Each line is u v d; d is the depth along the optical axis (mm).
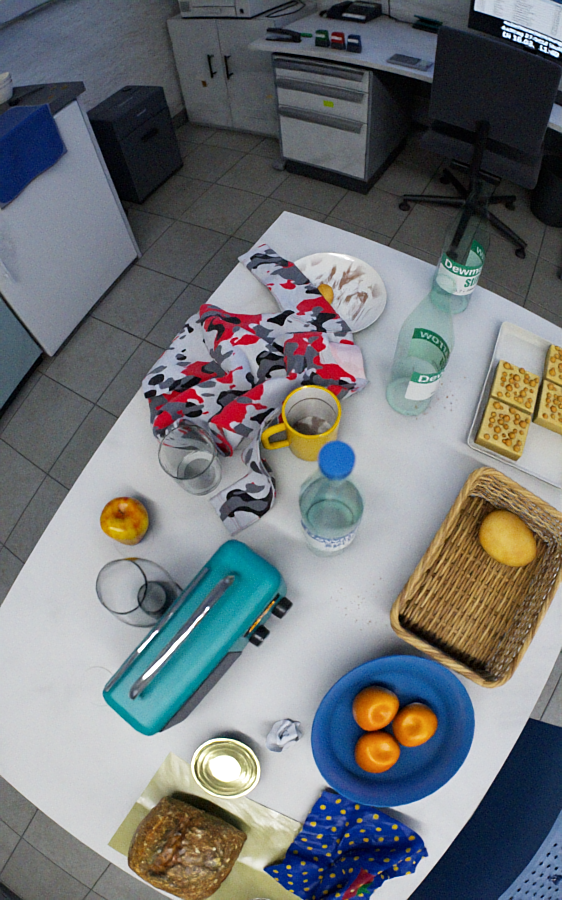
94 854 1084
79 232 1516
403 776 541
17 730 610
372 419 764
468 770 553
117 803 565
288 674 633
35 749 598
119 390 1686
